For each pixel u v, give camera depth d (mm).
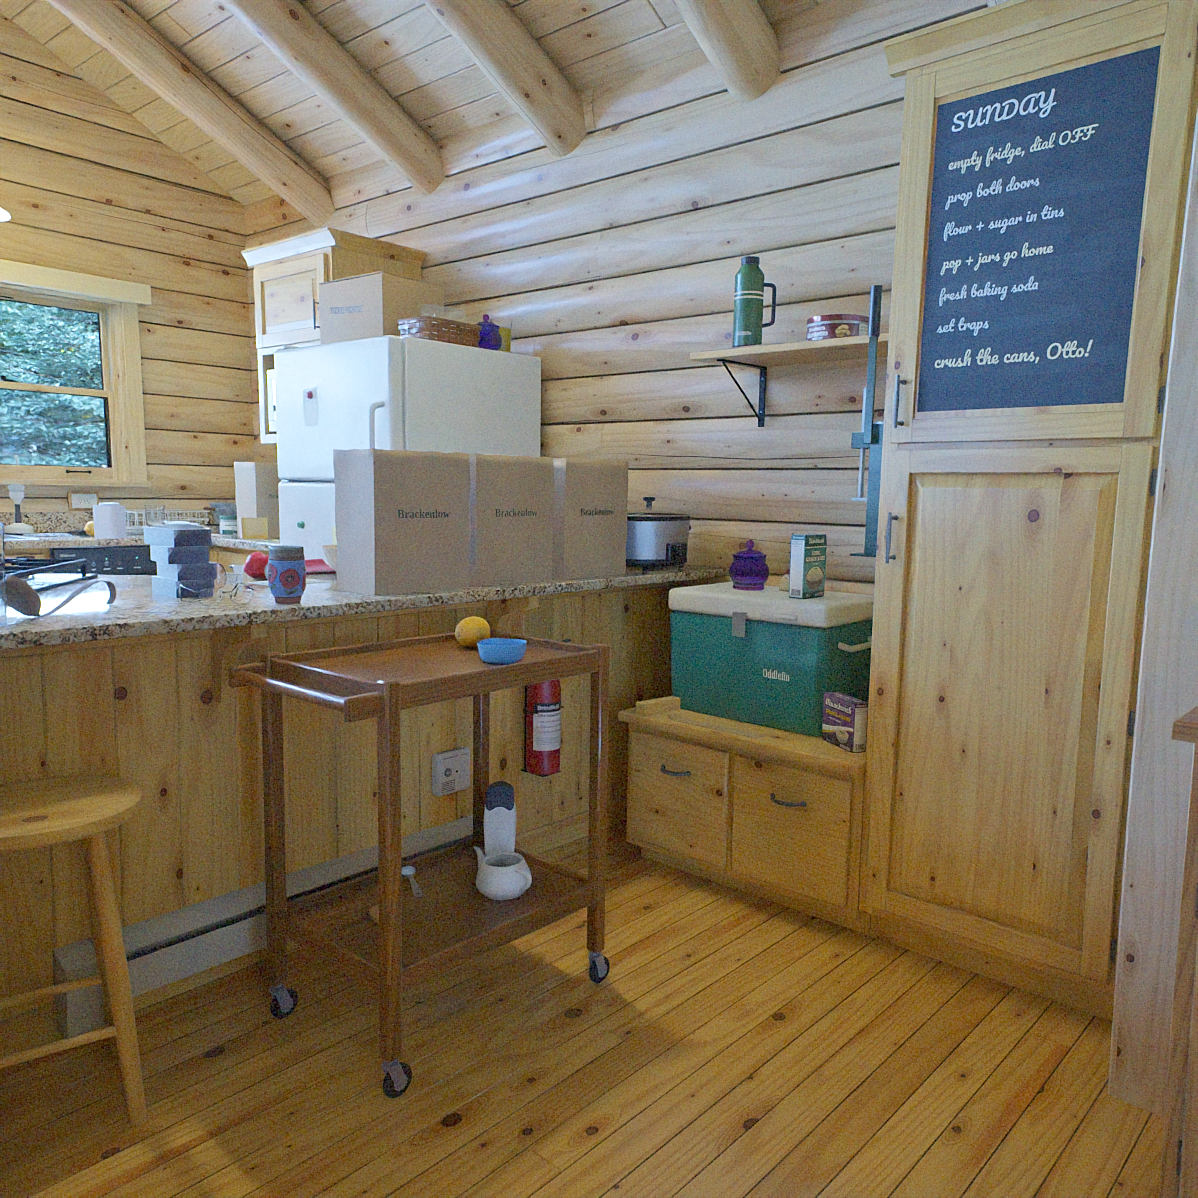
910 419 2327
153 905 2227
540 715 2970
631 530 3205
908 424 2332
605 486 3007
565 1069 2009
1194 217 1753
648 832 2991
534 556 2813
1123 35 1981
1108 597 2077
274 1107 1883
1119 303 2025
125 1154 1758
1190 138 1937
